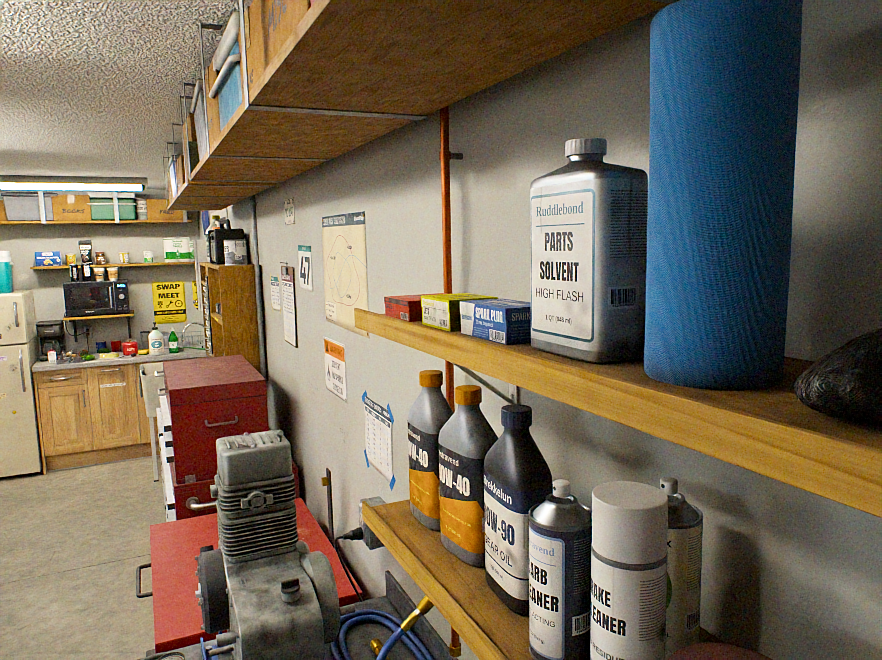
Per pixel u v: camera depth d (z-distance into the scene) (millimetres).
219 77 1474
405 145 1413
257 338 3221
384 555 1763
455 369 1269
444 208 1169
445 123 1150
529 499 735
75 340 5860
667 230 491
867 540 554
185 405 2422
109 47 1748
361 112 1116
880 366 379
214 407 2466
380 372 1679
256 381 2522
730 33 448
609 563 570
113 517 4496
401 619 1629
